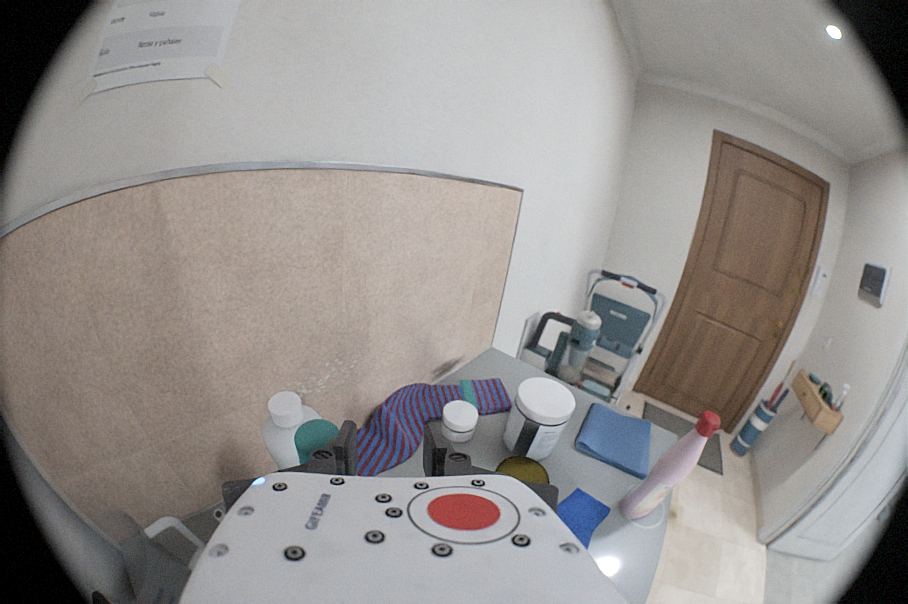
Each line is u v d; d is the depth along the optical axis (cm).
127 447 13.3
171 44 7.7
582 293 173.2
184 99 12.2
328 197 28.0
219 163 18.0
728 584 48.9
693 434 27.3
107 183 8.6
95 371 10.4
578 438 48.3
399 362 48.8
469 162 46.1
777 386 124.1
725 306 149.4
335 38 20.1
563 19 49.4
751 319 136.6
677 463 27.5
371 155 31.4
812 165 74.2
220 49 12.0
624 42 98.8
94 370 10.3
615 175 151.3
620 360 212.3
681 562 72.9
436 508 6.6
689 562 71.3
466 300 59.3
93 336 10.2
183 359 19.4
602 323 164.4
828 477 37.0
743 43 49.1
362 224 33.1
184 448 20.1
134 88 7.3
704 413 26.7
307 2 15.1
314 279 30.4
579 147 85.9
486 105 43.3
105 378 11.5
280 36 15.8
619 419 54.1
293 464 21.5
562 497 37.6
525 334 100.7
